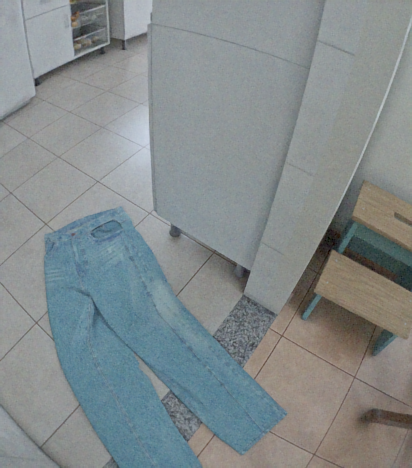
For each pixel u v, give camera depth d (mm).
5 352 987
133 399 941
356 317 1182
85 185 1524
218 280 1257
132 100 2034
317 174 713
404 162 975
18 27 1520
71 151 1680
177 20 672
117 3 2255
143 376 996
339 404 964
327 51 516
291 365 1058
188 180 1036
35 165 1600
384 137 970
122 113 1929
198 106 820
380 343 1055
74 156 1654
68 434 845
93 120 1873
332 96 572
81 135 1773
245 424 912
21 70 1741
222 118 802
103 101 2019
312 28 521
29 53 1916
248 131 782
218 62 697
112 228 1357
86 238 1312
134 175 1583
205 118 834
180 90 817
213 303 1196
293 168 743
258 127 757
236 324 1149
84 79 2234
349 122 585
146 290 1193
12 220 1362
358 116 565
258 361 1065
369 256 1223
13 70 1687
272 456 853
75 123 1850
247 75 679
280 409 947
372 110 538
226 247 1145
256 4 547
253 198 920
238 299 1212
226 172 918
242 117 765
